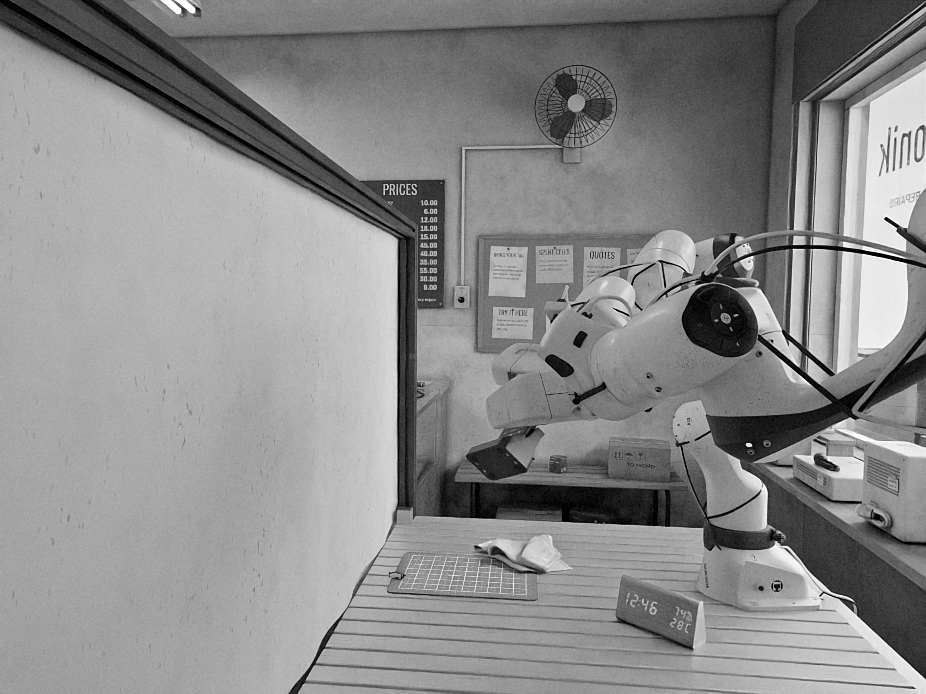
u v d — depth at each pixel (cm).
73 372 50.1
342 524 124.8
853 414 59.0
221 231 74.9
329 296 116.0
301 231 100.7
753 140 353.5
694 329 58.3
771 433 62.7
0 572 44.4
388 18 355.0
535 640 116.4
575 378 70.1
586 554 156.7
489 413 76.5
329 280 115.8
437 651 112.4
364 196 123.4
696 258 135.8
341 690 100.9
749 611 128.4
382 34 372.1
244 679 83.4
